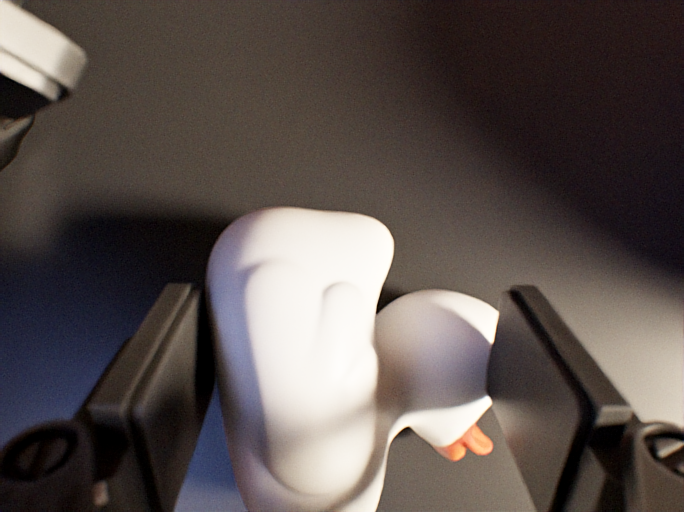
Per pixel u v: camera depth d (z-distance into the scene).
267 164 0.171
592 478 0.072
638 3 0.179
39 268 0.167
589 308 0.156
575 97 0.172
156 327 0.087
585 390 0.074
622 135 0.168
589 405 0.073
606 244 0.160
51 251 0.168
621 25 0.178
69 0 0.190
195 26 0.185
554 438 0.080
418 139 0.171
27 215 0.171
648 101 0.171
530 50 0.177
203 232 0.167
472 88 0.175
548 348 0.085
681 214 0.161
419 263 0.161
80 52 0.057
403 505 0.145
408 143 0.171
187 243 0.166
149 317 0.089
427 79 0.176
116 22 0.187
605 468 0.069
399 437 0.150
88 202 0.171
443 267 0.161
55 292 0.164
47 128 0.178
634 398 0.149
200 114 0.177
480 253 0.161
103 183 0.172
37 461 0.064
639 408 0.149
